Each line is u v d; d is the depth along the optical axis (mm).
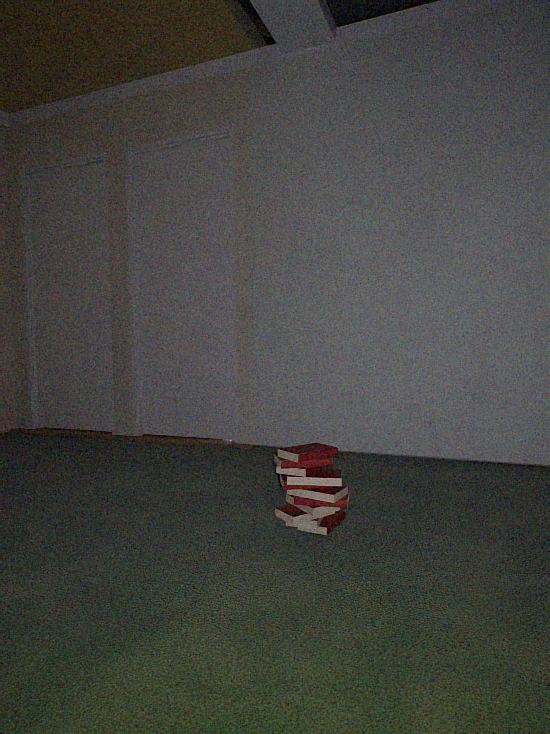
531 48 2376
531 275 2425
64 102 3465
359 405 2781
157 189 3280
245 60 2935
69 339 3633
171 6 2535
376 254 2703
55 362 3695
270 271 2943
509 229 2451
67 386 3663
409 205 2625
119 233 3344
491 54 2442
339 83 2732
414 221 2619
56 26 2679
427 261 2605
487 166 2474
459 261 2545
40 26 2677
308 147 2817
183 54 2953
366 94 2680
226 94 2993
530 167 2403
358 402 2783
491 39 2438
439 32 2526
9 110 3617
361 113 2695
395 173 2643
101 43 2835
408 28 2581
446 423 2610
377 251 2700
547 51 2351
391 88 2629
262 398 3005
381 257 2694
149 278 3340
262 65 2896
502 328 2485
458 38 2494
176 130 3137
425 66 2560
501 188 2455
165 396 3340
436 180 2568
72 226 3568
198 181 3161
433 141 2563
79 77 3188
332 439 2851
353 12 2629
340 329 2800
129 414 3390
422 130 2581
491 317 2502
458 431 2589
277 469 1592
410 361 2664
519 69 2399
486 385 2527
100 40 2807
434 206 2578
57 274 3644
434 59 2542
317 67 2774
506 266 2464
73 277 3589
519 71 2400
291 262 2891
